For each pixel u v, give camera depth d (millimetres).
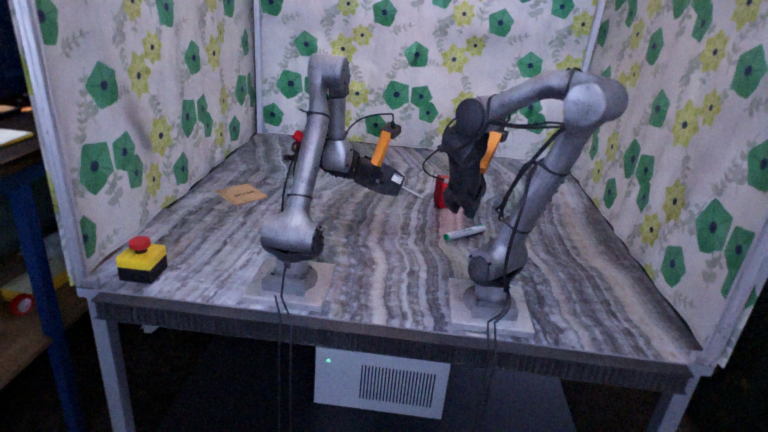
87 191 981
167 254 1097
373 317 950
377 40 1808
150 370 1858
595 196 1575
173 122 1285
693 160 1054
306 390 1530
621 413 1851
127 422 1138
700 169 1021
